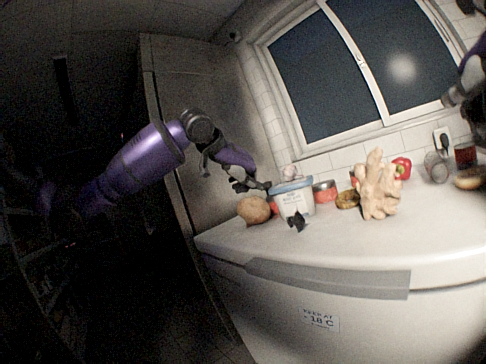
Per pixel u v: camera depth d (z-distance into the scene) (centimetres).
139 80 73.8
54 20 35.7
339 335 23.6
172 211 70.1
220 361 69.0
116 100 163.4
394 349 14.0
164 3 76.0
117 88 144.9
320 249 27.2
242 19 102.4
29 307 29.8
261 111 115.3
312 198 44.7
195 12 94.7
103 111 169.3
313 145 106.7
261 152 107.3
